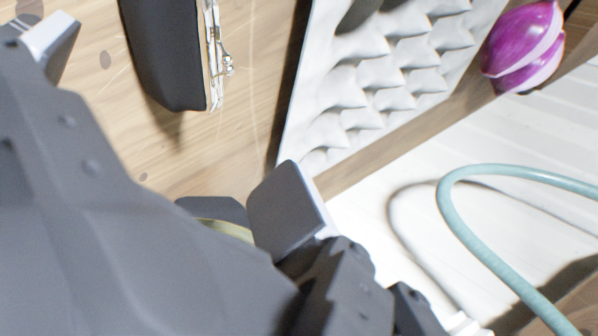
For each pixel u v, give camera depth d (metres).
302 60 0.277
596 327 0.370
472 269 0.472
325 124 0.367
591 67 0.645
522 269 0.456
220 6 0.236
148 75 0.220
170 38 0.186
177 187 0.344
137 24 0.193
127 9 0.193
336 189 0.535
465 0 0.301
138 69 0.228
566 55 0.558
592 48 0.586
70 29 0.087
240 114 0.317
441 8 0.311
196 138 0.311
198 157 0.329
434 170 0.557
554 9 0.390
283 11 0.264
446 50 0.364
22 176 0.058
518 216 0.488
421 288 0.470
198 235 0.057
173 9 0.172
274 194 0.115
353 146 0.415
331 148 0.377
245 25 0.256
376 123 0.372
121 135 0.268
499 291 0.449
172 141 0.299
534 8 0.386
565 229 0.461
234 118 0.317
